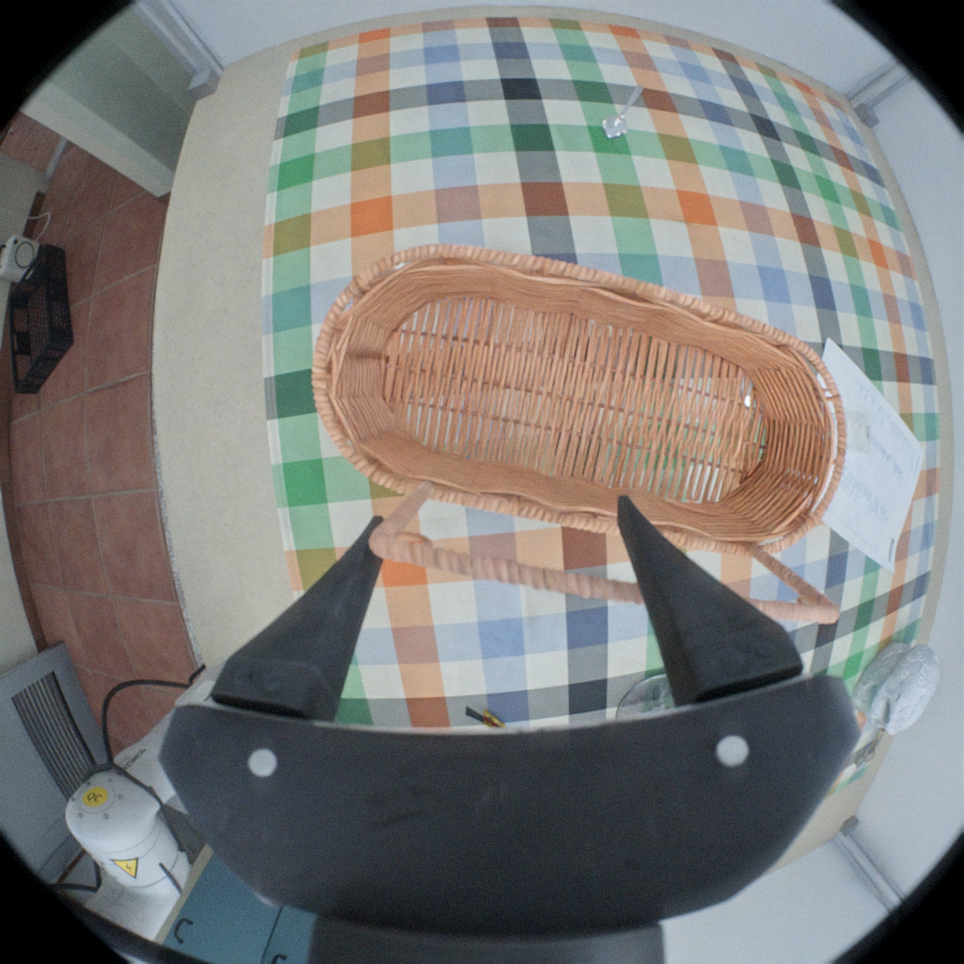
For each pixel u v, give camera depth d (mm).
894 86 195
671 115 367
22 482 1238
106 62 349
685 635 84
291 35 333
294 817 51
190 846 1490
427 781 59
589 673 443
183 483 419
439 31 350
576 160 380
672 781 52
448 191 385
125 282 1152
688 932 452
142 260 1144
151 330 1179
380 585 431
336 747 65
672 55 350
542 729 75
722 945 374
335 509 422
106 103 467
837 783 488
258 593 433
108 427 1216
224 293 396
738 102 358
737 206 382
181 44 235
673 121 369
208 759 60
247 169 377
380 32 348
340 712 449
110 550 1270
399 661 440
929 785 311
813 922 302
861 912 232
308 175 380
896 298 389
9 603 1118
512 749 63
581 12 341
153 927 101
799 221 382
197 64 297
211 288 395
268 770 59
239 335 402
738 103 359
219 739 65
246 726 68
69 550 1273
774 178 375
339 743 66
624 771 56
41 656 1119
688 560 107
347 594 114
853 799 503
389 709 448
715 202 383
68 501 1248
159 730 277
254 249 391
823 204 376
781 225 383
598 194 385
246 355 404
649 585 109
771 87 348
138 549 1268
